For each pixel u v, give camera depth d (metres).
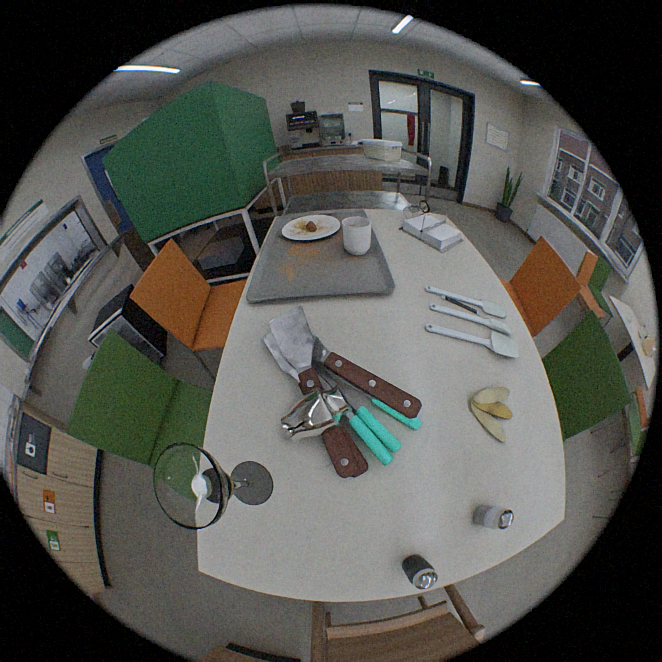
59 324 0.849
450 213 2.317
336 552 0.213
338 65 0.897
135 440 0.509
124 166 0.555
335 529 0.237
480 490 0.224
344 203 1.210
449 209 2.411
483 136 1.344
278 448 0.322
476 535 0.176
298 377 0.360
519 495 0.187
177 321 0.751
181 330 0.768
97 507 0.640
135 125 0.844
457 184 2.365
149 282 0.608
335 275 0.526
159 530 0.680
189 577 0.506
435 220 0.634
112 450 0.407
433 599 0.357
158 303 0.652
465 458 0.264
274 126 1.821
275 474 0.298
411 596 0.412
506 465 0.232
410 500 0.247
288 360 0.366
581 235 0.824
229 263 1.558
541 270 0.569
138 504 0.764
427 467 0.272
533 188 1.385
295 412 0.296
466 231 2.000
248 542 0.228
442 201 2.617
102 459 0.923
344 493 0.271
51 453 0.406
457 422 0.302
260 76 1.016
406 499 0.249
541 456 0.210
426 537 0.202
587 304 0.665
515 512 0.171
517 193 1.817
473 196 2.388
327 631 0.152
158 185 0.767
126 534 0.592
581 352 0.331
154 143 0.517
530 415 0.265
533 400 0.279
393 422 0.324
